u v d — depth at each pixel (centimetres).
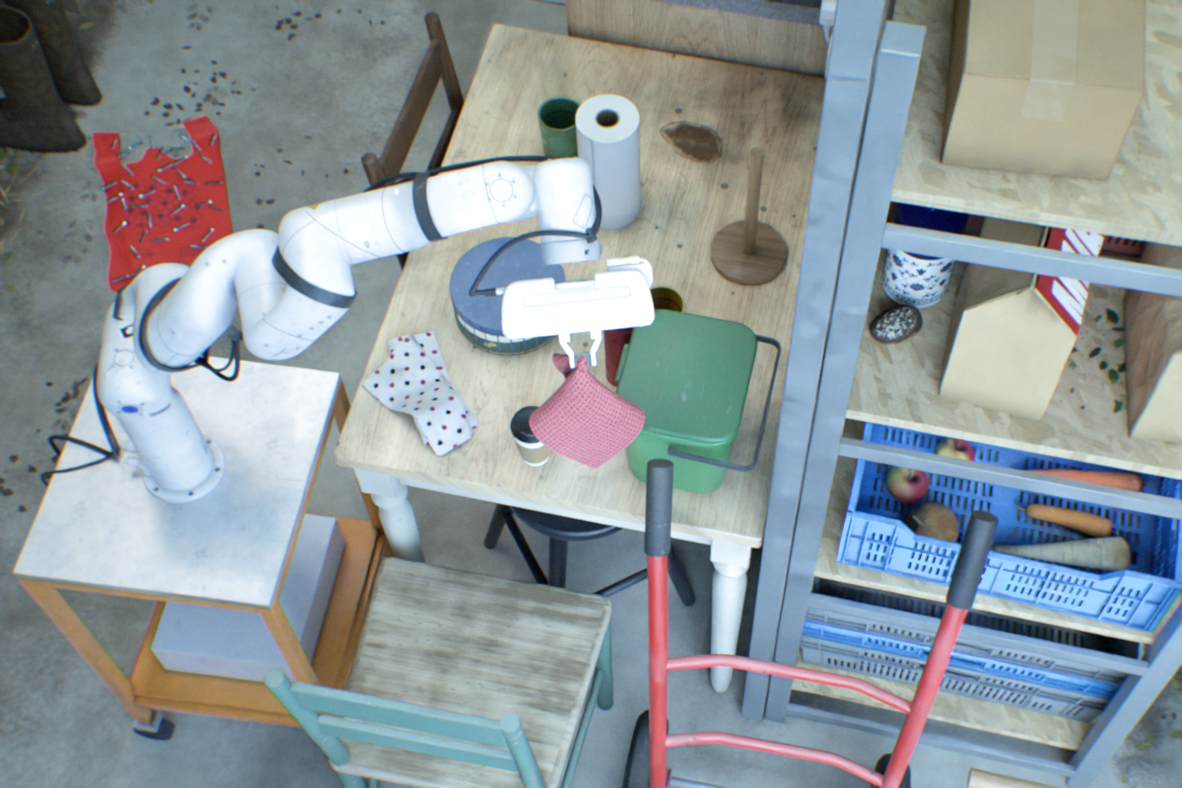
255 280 204.3
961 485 260.6
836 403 200.8
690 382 229.5
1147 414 201.3
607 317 202.3
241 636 277.9
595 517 253.7
